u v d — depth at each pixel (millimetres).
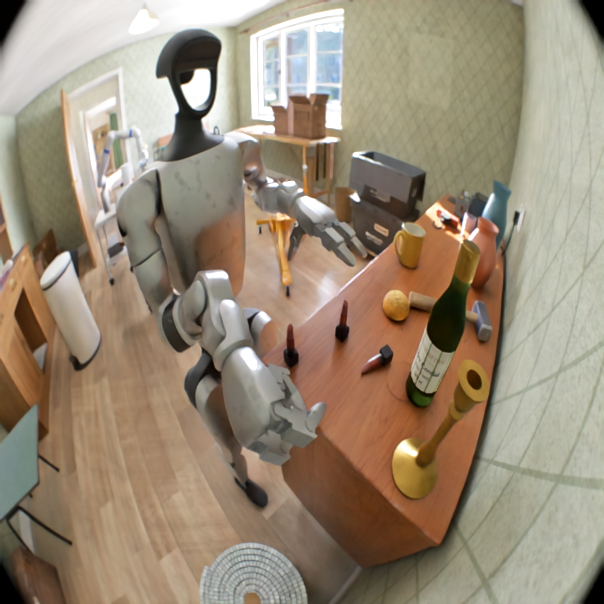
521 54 773
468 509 265
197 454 1102
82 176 3387
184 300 330
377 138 2303
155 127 2931
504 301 663
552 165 300
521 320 396
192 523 860
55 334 1524
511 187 1216
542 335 248
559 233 240
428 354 356
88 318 1378
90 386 1249
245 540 847
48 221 1917
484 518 198
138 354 1501
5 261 825
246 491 972
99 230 3158
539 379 214
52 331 1482
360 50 1948
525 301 401
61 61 895
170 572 669
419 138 1948
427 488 304
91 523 662
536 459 144
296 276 2110
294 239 555
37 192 1584
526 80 729
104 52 1607
